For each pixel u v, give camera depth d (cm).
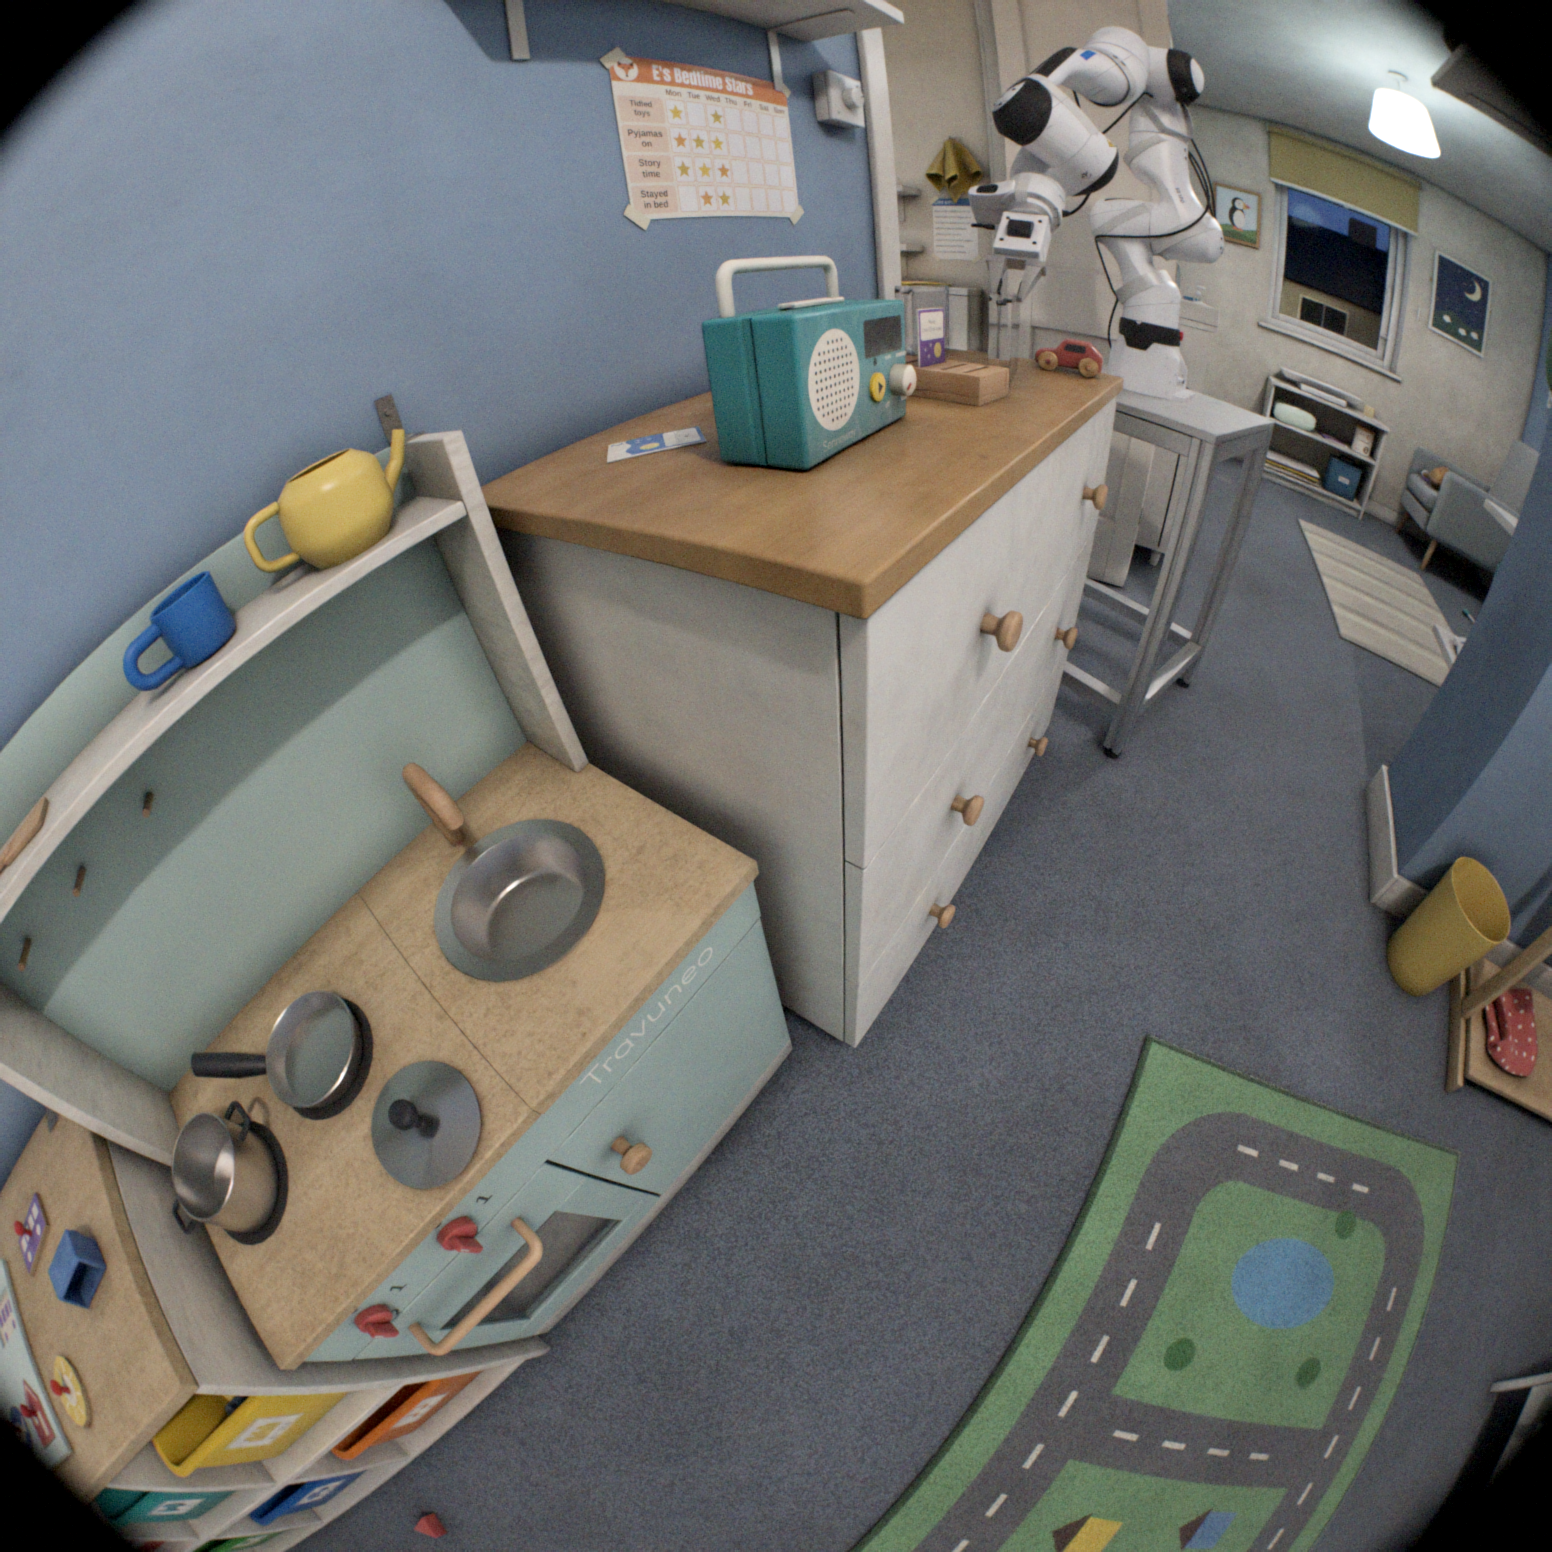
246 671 33.4
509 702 56.1
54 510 16.6
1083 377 62.0
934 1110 76.6
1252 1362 37.4
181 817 31.5
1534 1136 34.3
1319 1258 44.6
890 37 82.2
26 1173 14.3
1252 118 112.0
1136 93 35.8
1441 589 169.7
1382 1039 64.9
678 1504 37.2
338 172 20.5
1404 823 79.8
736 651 36.0
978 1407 45.0
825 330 30.8
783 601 30.8
